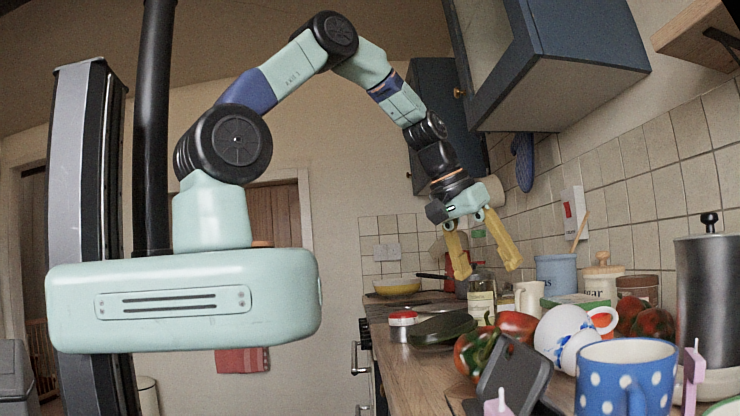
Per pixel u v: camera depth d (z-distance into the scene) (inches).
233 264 12.74
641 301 21.96
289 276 13.33
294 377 90.00
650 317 17.09
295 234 95.49
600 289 30.09
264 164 15.70
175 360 92.09
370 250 88.64
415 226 87.95
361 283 89.07
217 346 12.82
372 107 89.10
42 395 120.06
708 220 11.50
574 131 38.74
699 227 20.63
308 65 17.80
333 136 89.70
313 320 14.11
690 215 21.70
